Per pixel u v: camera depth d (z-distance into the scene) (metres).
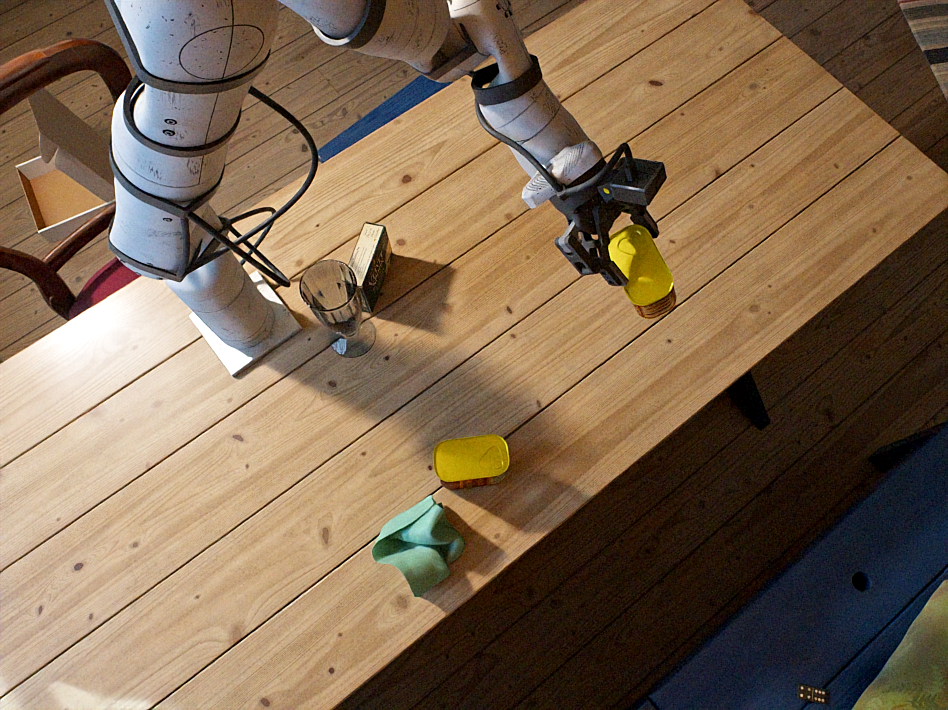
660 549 1.677
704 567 1.663
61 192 2.020
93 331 1.062
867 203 1.136
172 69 0.417
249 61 0.442
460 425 1.011
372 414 1.017
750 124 1.190
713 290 1.083
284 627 0.918
